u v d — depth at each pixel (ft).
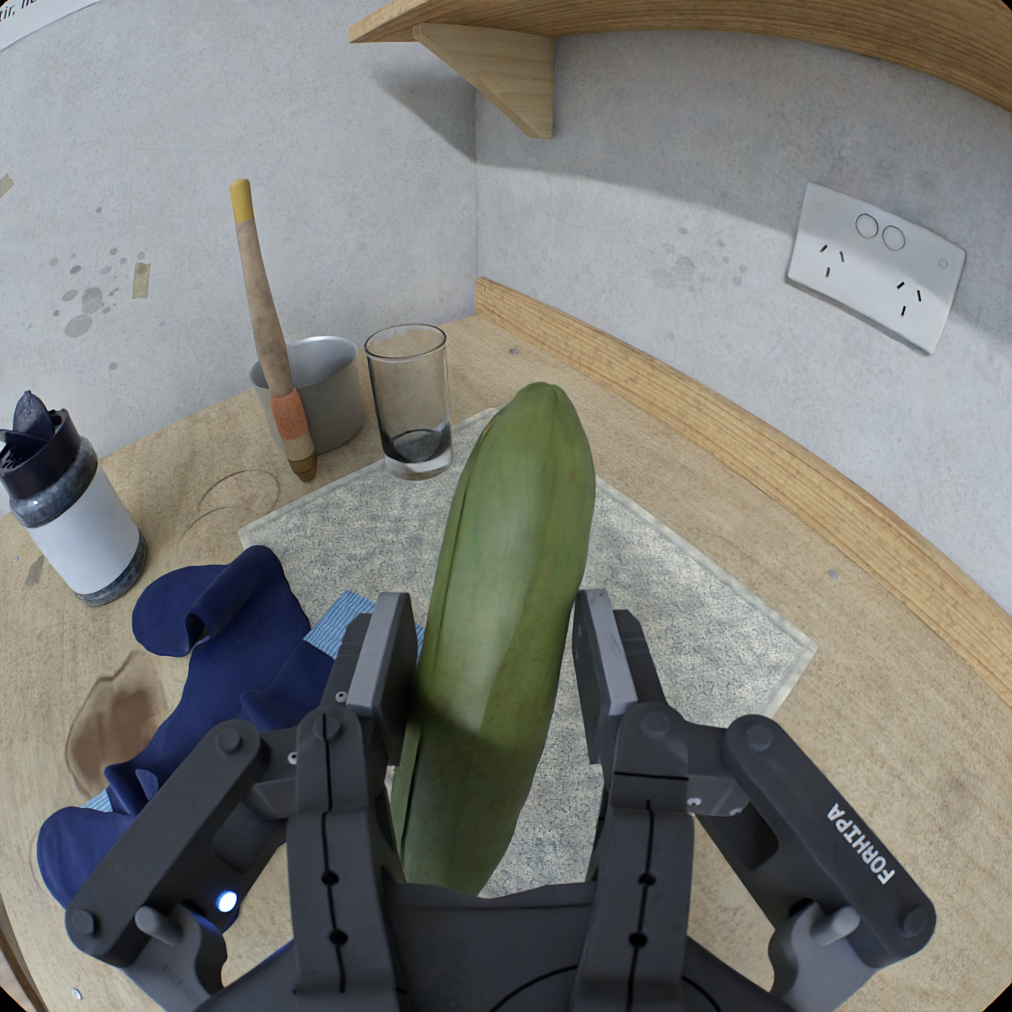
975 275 0.508
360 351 1.692
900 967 0.274
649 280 1.230
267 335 0.871
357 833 0.171
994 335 0.522
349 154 1.280
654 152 0.994
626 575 0.943
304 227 1.359
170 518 1.054
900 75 0.396
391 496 1.102
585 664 0.329
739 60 0.658
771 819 0.184
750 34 0.589
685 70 0.777
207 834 0.174
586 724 0.318
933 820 0.481
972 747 0.562
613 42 0.860
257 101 0.976
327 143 1.210
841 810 0.169
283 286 1.443
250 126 1.021
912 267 0.609
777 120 0.692
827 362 0.900
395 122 1.288
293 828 0.169
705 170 0.913
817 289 0.820
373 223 1.499
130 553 0.867
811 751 0.652
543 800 0.623
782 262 0.882
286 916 0.462
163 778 0.578
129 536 0.870
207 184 1.061
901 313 0.685
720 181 0.899
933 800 0.512
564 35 0.926
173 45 0.666
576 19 0.746
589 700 0.309
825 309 0.847
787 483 1.068
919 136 0.454
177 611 0.844
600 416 1.378
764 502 1.120
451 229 1.696
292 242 1.366
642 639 0.331
